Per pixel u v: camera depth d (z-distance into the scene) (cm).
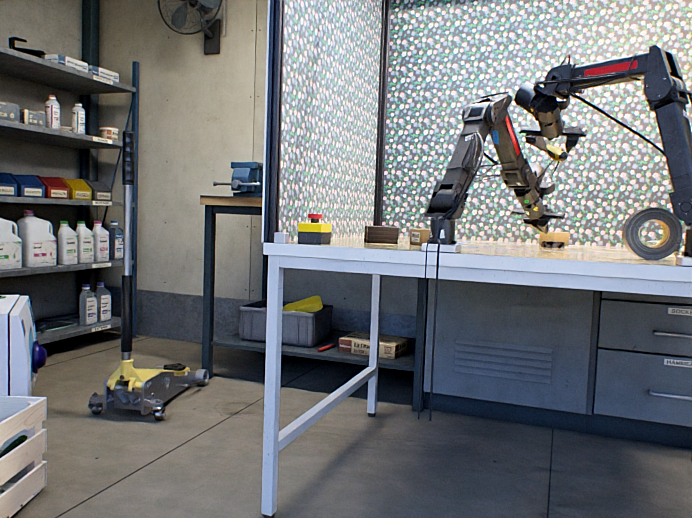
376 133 238.2
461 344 245.5
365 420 240.7
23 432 171.1
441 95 231.8
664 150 126.7
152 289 380.5
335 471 192.0
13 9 332.9
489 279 135.5
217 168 358.8
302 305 293.0
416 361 252.6
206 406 250.6
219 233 360.8
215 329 365.3
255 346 283.2
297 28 165.6
